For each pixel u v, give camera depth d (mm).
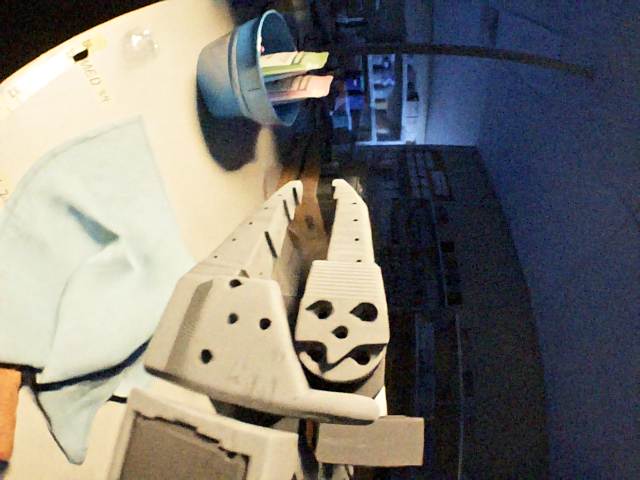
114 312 199
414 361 1705
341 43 1896
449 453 1371
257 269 91
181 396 318
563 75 1278
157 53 268
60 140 162
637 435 485
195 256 391
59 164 163
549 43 1322
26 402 101
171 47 291
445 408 1595
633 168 813
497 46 2184
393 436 126
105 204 224
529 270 2024
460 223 2609
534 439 1247
